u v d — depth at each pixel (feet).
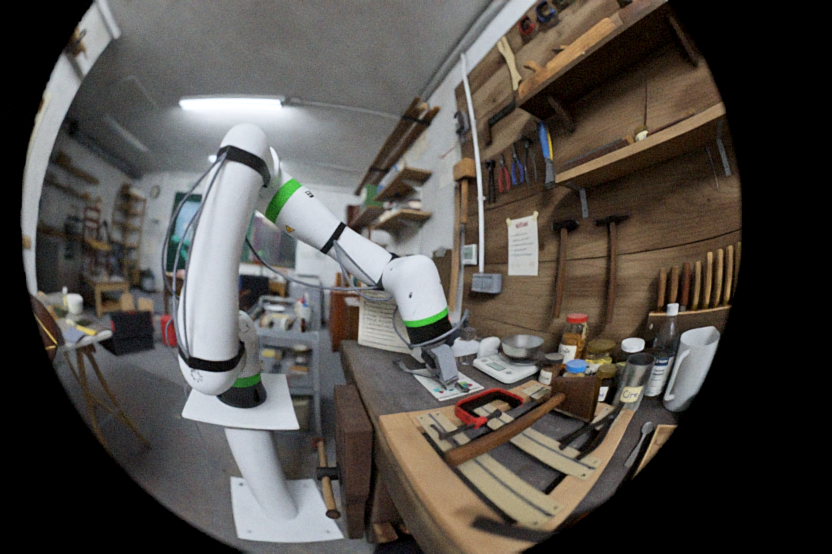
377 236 9.608
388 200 7.324
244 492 1.007
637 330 0.825
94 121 3.560
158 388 2.449
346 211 13.461
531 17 1.919
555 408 0.755
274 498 0.874
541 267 2.123
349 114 7.077
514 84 2.483
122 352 2.565
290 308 5.092
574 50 1.175
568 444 0.397
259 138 1.160
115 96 3.198
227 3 2.399
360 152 9.824
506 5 2.405
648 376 0.369
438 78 4.902
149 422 1.260
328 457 2.527
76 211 4.082
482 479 0.407
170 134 6.990
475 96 3.562
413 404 1.233
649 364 0.400
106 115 3.699
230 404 1.149
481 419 0.822
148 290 8.716
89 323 0.815
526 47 2.200
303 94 5.982
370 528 0.682
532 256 2.273
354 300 8.154
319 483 1.769
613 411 0.413
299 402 3.863
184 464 0.907
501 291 2.693
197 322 0.836
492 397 1.052
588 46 1.001
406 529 0.624
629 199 1.131
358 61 4.760
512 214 2.691
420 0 2.924
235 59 4.134
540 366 1.417
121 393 1.302
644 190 0.966
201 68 4.058
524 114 2.462
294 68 4.869
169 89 4.367
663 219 0.766
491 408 0.975
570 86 1.471
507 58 2.548
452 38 3.792
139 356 3.091
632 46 0.601
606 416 0.415
